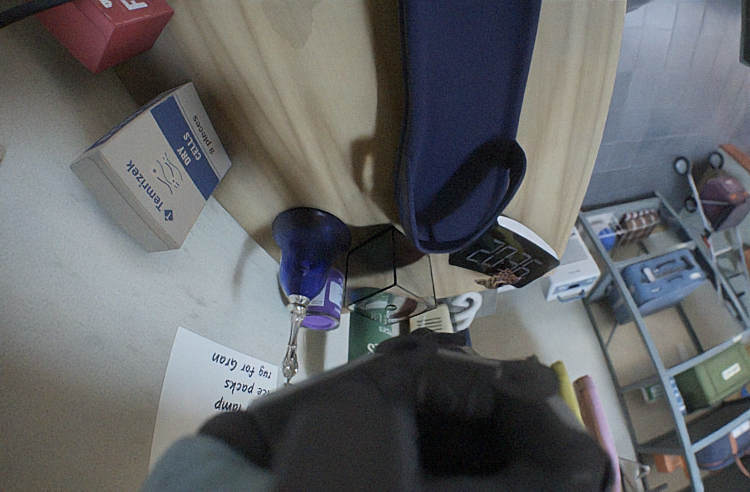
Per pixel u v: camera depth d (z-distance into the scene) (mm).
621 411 1099
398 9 124
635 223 1387
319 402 58
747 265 982
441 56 136
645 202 1373
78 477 54
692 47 667
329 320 316
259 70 152
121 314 123
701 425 786
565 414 50
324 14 131
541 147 227
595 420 846
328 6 127
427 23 119
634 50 744
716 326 1135
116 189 98
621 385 1186
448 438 78
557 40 149
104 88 111
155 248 140
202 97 157
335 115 191
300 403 56
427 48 131
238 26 125
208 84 150
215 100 162
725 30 550
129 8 71
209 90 154
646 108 955
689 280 997
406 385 74
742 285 1054
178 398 149
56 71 69
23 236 61
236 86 158
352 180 244
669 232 1669
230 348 224
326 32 141
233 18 119
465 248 286
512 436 51
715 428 648
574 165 244
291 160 218
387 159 229
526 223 313
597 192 1412
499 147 189
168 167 133
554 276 1250
